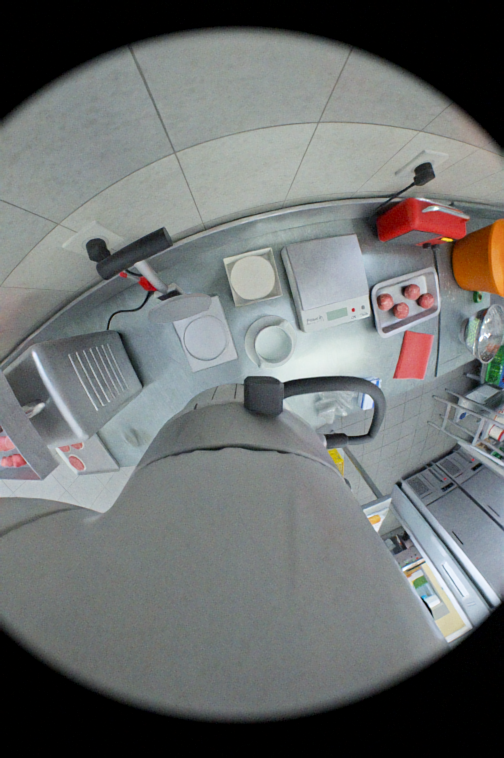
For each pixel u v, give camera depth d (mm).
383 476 2034
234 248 425
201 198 239
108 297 454
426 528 1367
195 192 219
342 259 383
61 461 713
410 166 168
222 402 56
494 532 729
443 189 224
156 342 513
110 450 671
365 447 1808
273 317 469
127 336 505
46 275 237
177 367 540
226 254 431
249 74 58
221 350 492
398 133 109
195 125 104
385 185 248
